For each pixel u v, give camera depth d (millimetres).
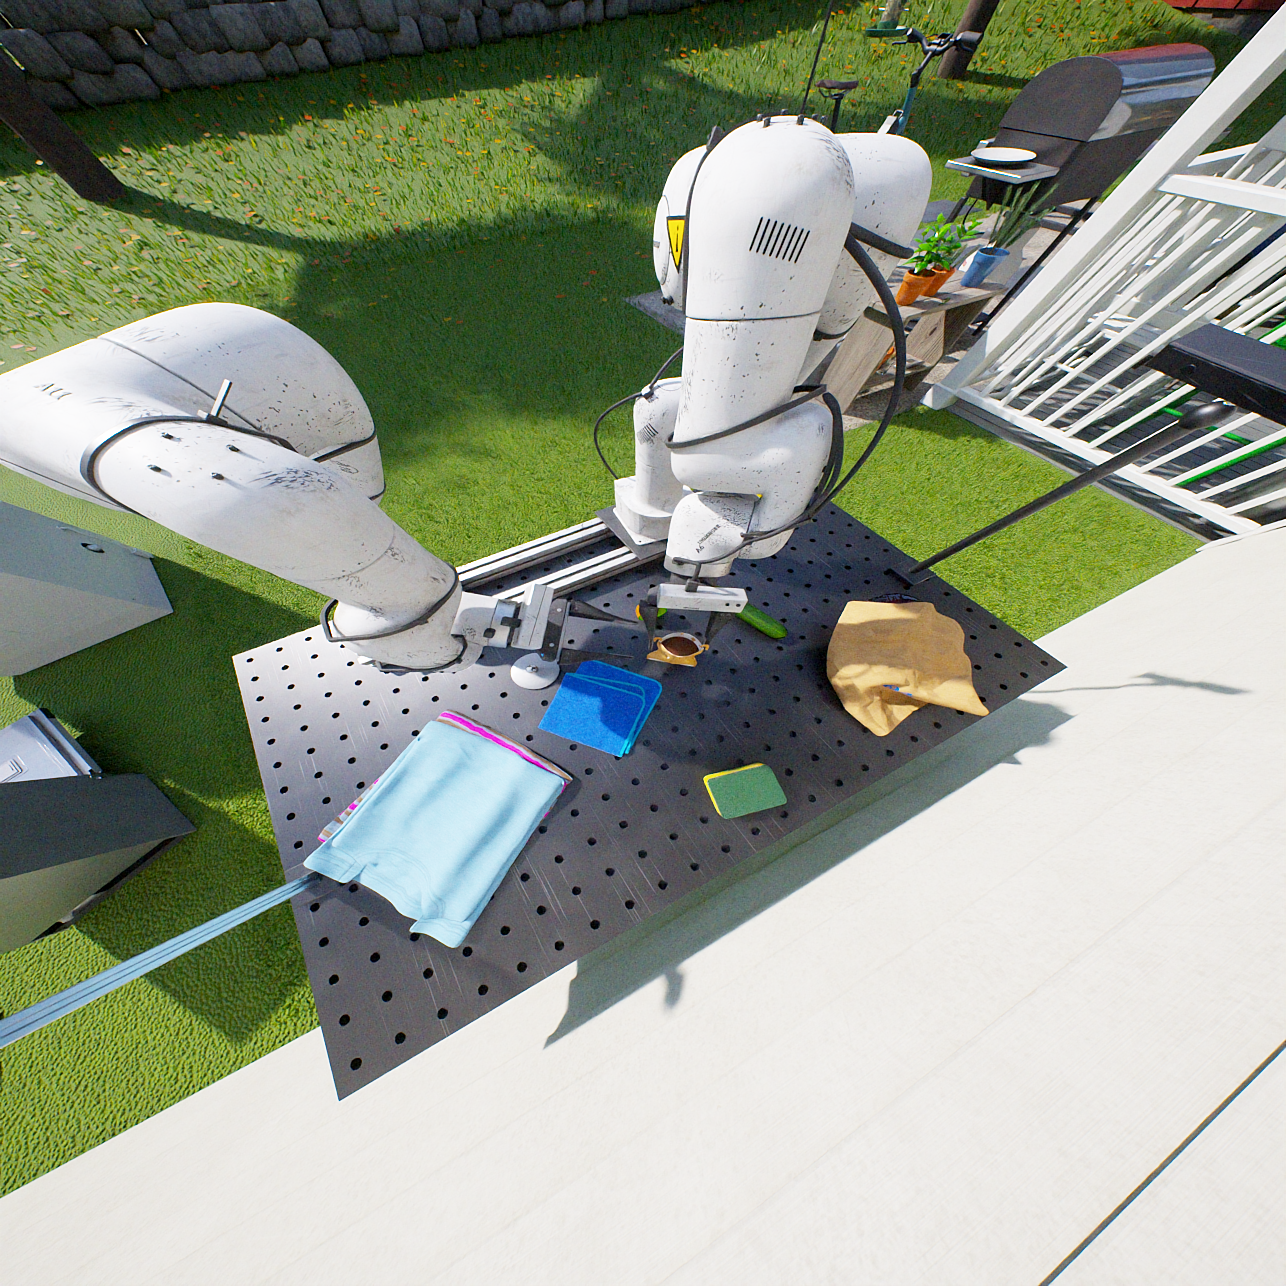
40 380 138
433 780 463
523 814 453
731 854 445
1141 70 1282
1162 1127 216
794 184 140
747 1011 407
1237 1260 170
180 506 136
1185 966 279
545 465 1809
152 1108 816
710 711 529
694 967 506
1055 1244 196
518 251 3100
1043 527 1547
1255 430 1828
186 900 996
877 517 1606
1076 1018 277
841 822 696
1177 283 1335
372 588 215
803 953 446
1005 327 1570
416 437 1933
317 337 2464
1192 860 354
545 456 1841
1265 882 307
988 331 1619
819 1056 331
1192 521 1557
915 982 355
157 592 1443
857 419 1932
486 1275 286
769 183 141
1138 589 1342
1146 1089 232
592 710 523
